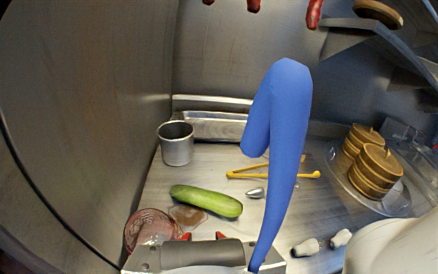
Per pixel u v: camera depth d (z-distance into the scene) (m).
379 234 0.123
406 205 0.573
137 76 0.278
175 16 0.418
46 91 0.062
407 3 0.441
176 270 0.064
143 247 0.109
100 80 0.154
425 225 0.081
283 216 0.051
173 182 0.384
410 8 0.466
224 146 0.550
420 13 0.444
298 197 0.445
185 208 0.338
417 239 0.080
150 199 0.327
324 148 0.821
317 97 0.878
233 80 0.722
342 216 0.419
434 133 1.540
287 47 0.671
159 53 0.380
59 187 0.091
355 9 0.451
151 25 0.269
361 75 0.833
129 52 0.216
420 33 0.624
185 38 0.545
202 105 0.669
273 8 0.541
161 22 0.320
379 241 0.117
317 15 0.384
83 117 0.131
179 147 0.394
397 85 0.838
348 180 0.653
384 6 0.324
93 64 0.127
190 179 0.407
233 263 0.106
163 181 0.377
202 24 0.527
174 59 0.588
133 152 0.307
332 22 0.529
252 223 0.353
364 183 0.578
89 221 0.138
